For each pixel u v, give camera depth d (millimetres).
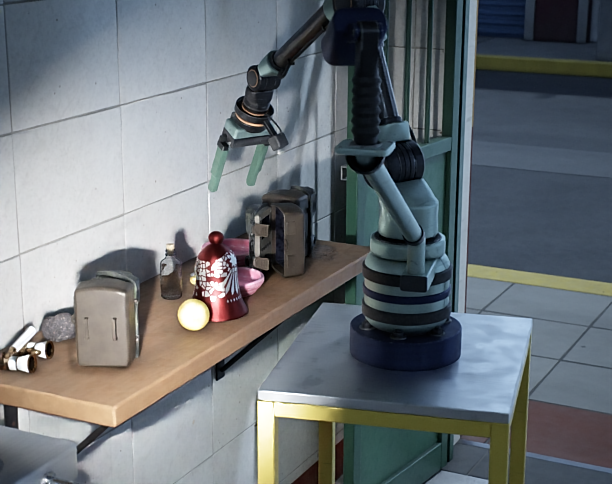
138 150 2472
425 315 2016
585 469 3599
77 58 2268
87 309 2058
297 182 3093
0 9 2075
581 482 3523
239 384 2958
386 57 2998
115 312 2057
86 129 2317
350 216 2987
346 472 3163
